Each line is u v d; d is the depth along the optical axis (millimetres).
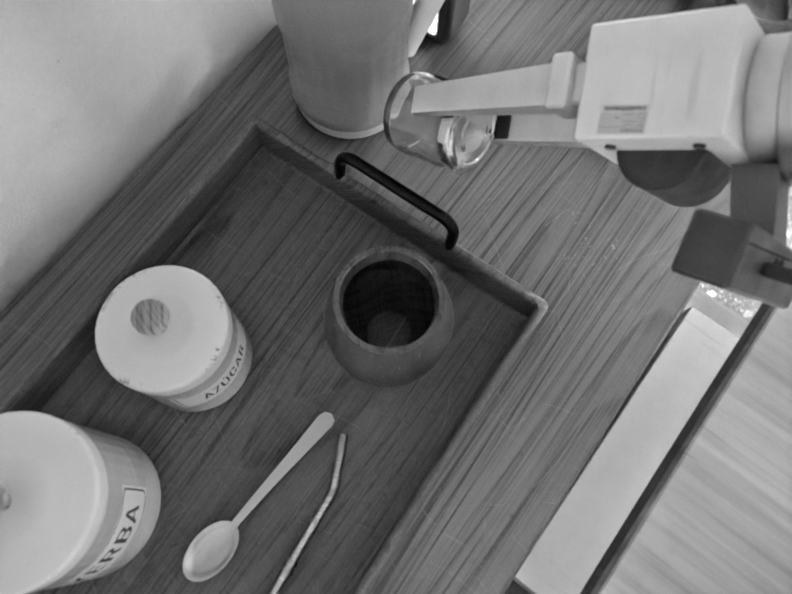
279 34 612
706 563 457
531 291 546
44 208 532
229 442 501
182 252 543
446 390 515
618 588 452
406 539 491
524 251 556
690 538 462
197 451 499
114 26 482
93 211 584
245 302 532
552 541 1032
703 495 470
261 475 495
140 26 503
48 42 444
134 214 560
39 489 379
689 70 332
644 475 1062
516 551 489
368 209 544
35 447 386
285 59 605
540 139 470
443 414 509
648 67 344
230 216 553
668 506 467
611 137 354
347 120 551
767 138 334
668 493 470
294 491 492
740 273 306
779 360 498
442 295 429
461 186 572
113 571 470
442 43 603
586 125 362
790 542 462
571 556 1027
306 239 548
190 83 591
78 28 457
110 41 487
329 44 461
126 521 426
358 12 434
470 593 481
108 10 469
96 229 555
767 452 479
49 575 369
